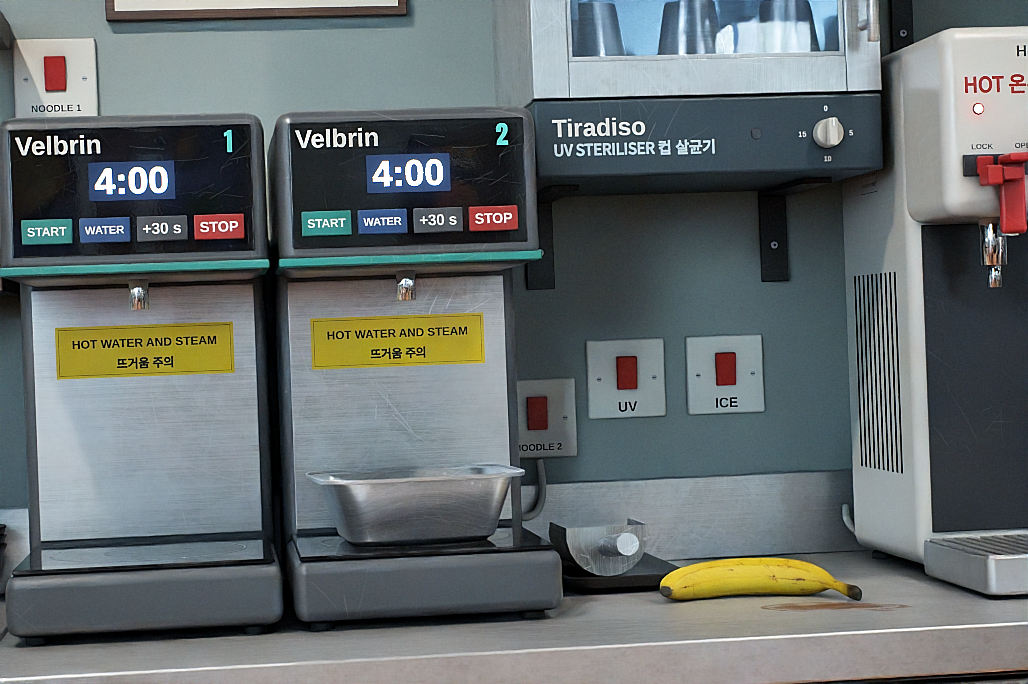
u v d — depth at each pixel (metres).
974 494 2.241
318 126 2.061
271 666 1.817
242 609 1.988
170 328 2.235
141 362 2.231
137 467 2.231
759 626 1.930
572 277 2.518
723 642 1.864
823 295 2.555
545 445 2.505
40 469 2.219
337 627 2.031
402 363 2.264
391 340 2.263
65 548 2.179
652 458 2.529
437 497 2.065
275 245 2.174
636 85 2.225
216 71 2.469
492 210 2.077
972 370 2.241
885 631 1.881
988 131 2.122
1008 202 2.106
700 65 2.233
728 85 2.237
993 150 2.122
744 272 2.543
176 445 2.236
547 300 2.515
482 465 2.242
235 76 2.472
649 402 2.520
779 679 1.869
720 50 2.290
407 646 1.887
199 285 2.240
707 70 2.234
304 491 2.252
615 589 2.213
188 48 2.466
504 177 2.083
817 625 1.922
